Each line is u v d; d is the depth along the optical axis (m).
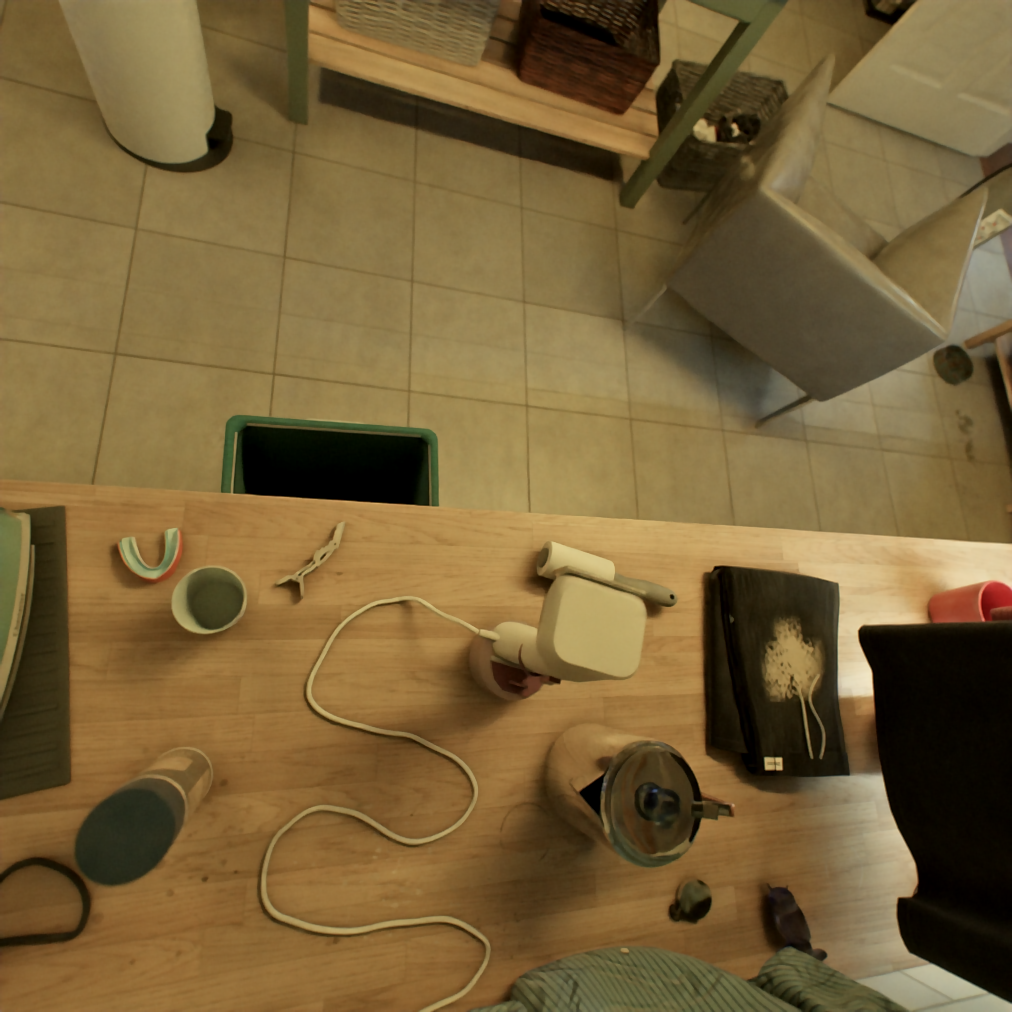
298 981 0.634
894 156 3.041
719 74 1.815
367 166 2.008
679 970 0.688
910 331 1.633
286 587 0.728
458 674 0.768
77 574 0.662
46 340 1.554
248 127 1.900
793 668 0.884
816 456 2.339
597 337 2.140
